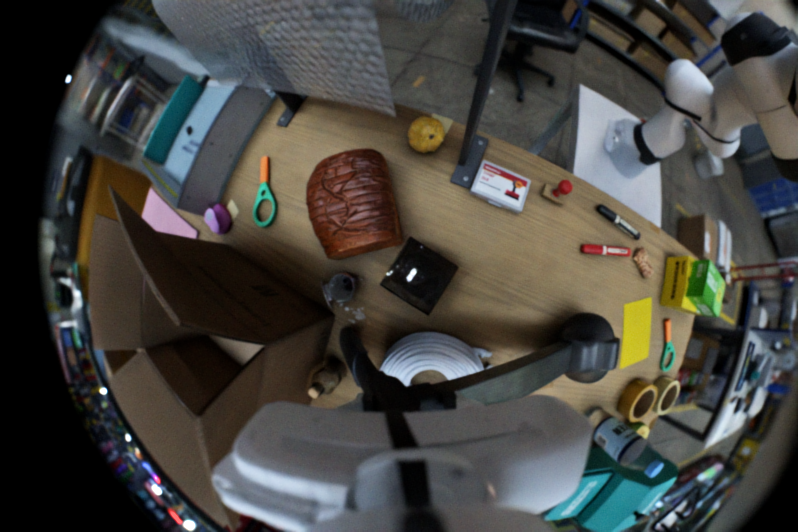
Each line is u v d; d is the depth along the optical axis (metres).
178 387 0.145
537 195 0.413
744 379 0.427
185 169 0.352
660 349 0.389
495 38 0.145
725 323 1.339
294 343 0.226
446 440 0.093
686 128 1.624
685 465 1.026
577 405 0.361
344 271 0.370
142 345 0.126
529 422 0.104
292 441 0.072
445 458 0.068
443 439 0.094
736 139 0.213
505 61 1.349
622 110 0.637
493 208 0.403
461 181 0.401
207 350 0.277
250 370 0.132
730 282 0.957
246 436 0.058
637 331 0.390
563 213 0.413
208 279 0.191
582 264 0.402
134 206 0.669
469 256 0.389
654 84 1.668
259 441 0.059
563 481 0.063
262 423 0.074
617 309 0.395
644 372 0.378
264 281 0.307
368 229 0.304
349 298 0.335
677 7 0.681
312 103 0.411
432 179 0.403
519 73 1.341
